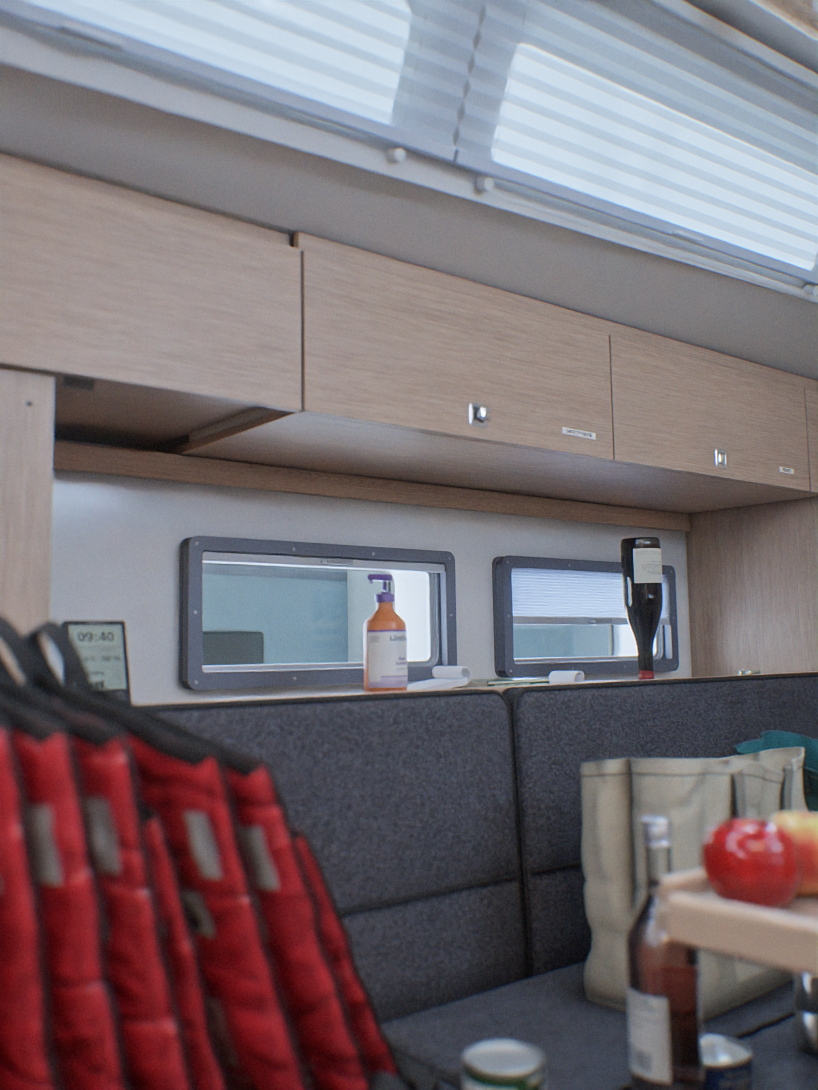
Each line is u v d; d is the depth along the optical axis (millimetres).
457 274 1742
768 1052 1229
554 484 2218
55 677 930
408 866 1473
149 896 815
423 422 1649
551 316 1885
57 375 1405
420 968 1459
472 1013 1370
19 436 1256
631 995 1093
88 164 1334
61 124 1263
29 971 767
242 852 846
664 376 2066
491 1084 916
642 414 2010
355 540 2060
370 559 2041
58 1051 812
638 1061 1078
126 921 817
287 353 1495
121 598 1739
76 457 1692
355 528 2063
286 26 1294
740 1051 1146
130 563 1755
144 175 1373
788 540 2520
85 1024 801
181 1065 848
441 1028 1326
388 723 1491
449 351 1699
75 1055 815
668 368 2077
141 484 1780
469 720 1591
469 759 1576
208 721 1316
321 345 1535
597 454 1913
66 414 1631
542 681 1883
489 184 1532
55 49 1170
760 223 1889
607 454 1932
